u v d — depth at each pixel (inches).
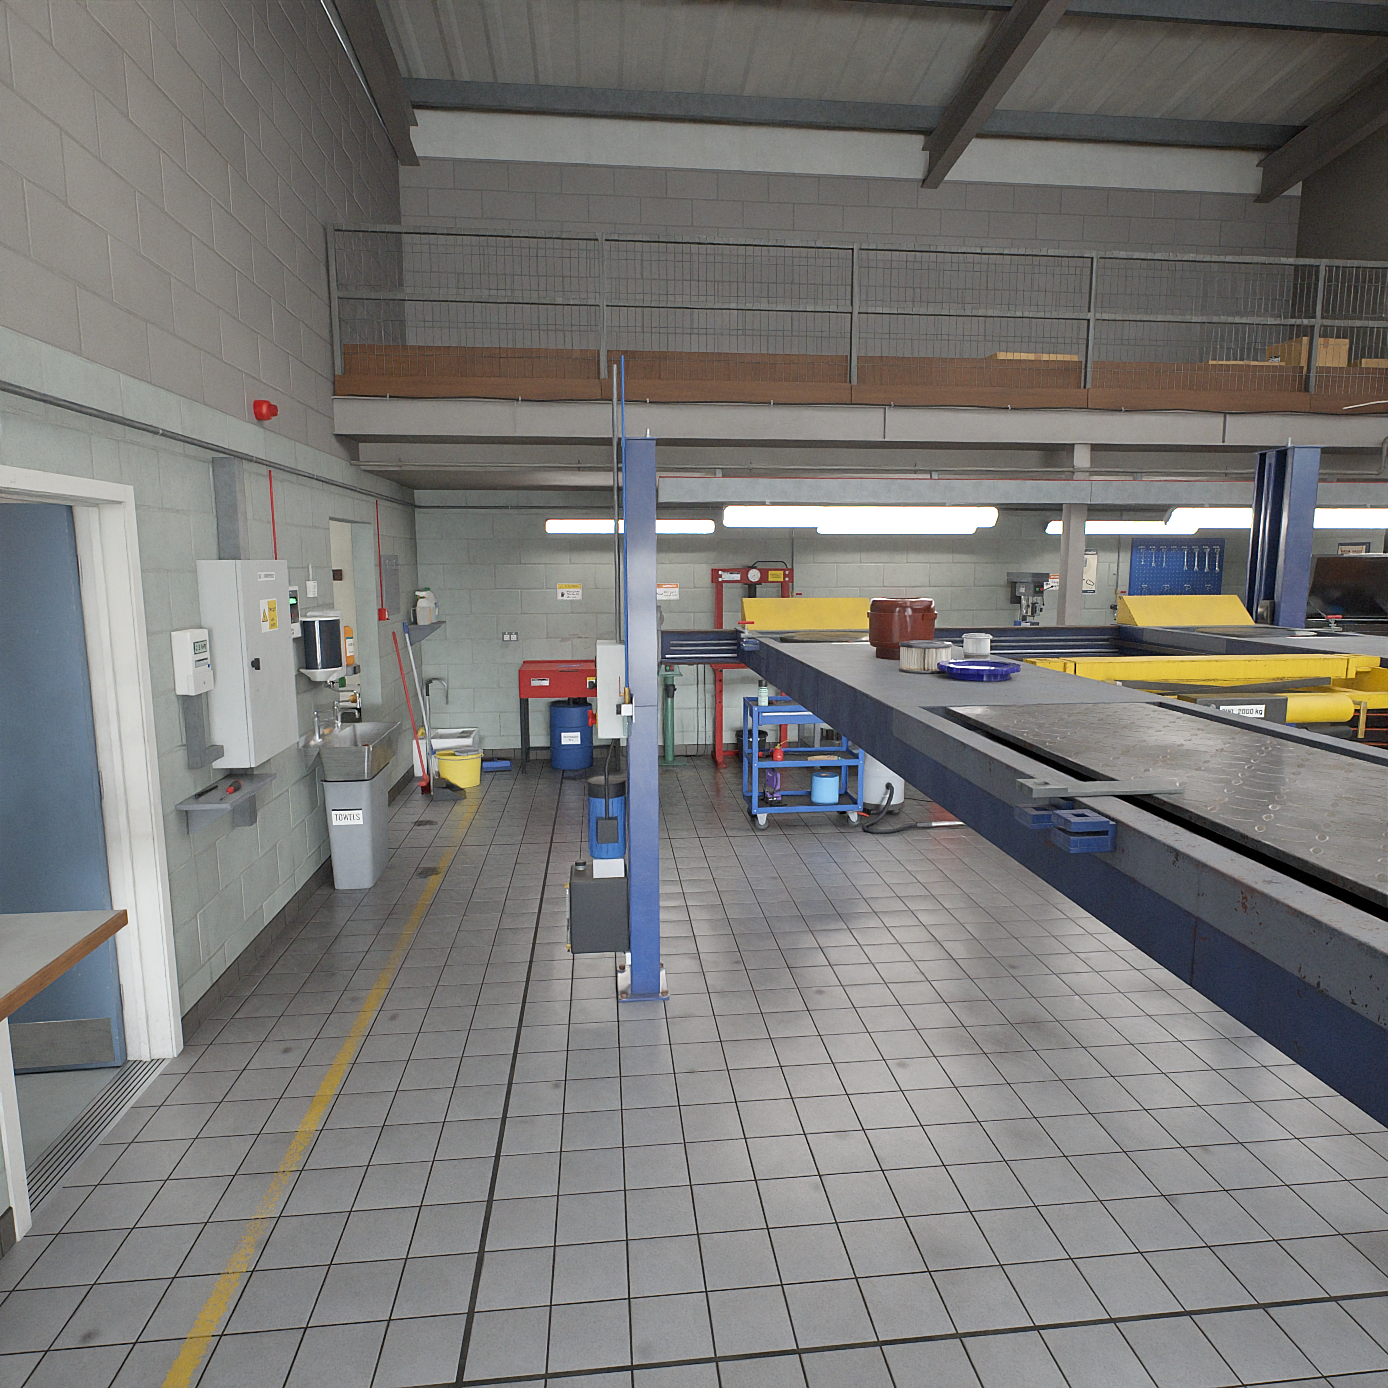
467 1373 81.12
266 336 175.84
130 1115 118.97
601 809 147.31
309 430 201.03
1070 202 323.91
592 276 309.81
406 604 298.43
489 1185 105.54
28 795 123.03
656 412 227.98
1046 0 233.10
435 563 317.61
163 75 135.30
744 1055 133.06
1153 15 250.50
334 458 219.79
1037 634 152.47
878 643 99.92
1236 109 307.54
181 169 140.87
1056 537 341.02
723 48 272.78
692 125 306.43
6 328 98.35
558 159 303.36
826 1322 86.47
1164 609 152.30
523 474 257.95
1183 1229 98.36
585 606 325.43
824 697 88.82
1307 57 279.78
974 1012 145.56
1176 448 258.05
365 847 199.17
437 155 299.15
